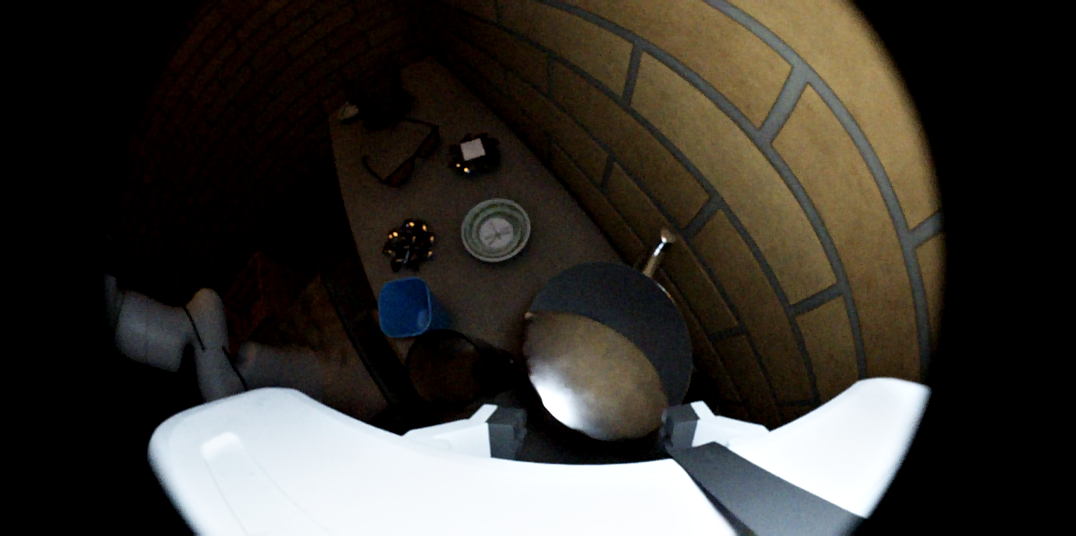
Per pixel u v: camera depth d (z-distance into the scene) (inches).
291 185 31.66
